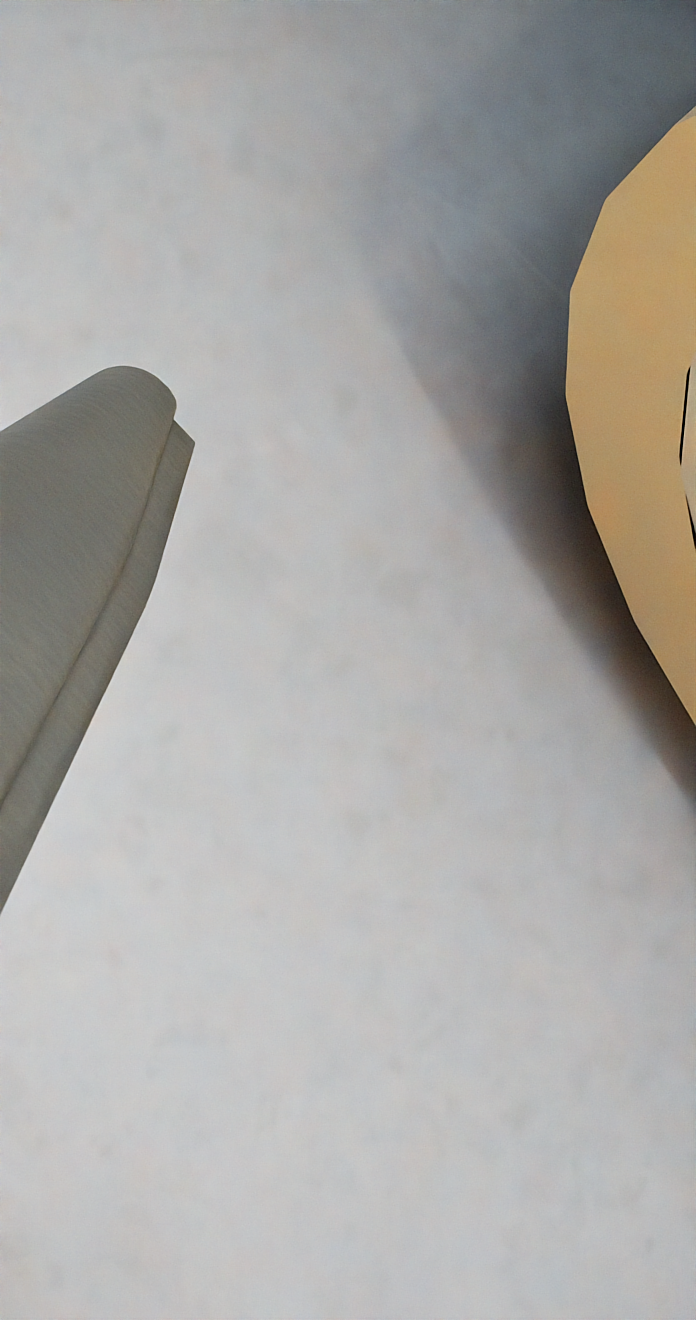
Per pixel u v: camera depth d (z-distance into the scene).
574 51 0.254
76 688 0.069
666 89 0.259
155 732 0.233
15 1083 0.226
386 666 0.243
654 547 0.232
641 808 0.255
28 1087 0.226
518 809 0.249
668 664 0.242
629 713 0.255
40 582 0.070
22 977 0.226
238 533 0.237
